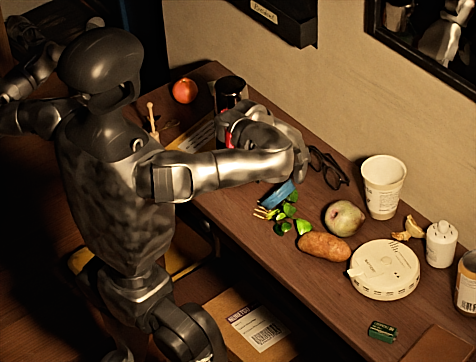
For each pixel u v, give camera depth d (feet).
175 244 10.605
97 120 5.978
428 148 6.947
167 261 10.461
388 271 6.559
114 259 6.549
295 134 6.737
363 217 6.903
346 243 6.735
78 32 13.356
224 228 7.099
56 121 6.324
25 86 6.895
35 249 10.671
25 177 11.459
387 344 6.304
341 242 6.698
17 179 11.442
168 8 9.022
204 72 8.310
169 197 5.931
